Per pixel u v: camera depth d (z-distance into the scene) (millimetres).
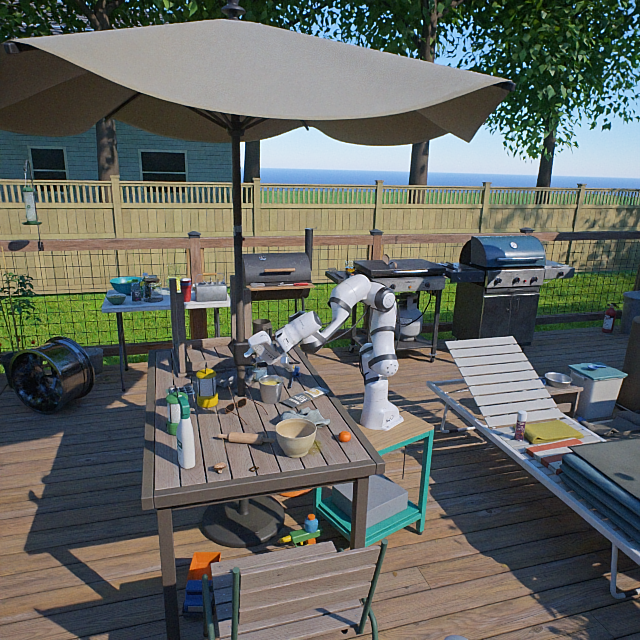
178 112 2778
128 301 4174
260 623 1636
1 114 2114
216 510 2771
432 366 4990
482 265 4963
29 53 1201
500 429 3110
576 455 2537
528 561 2539
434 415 4004
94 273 8868
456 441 3632
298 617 1662
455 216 10500
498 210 10744
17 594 2272
